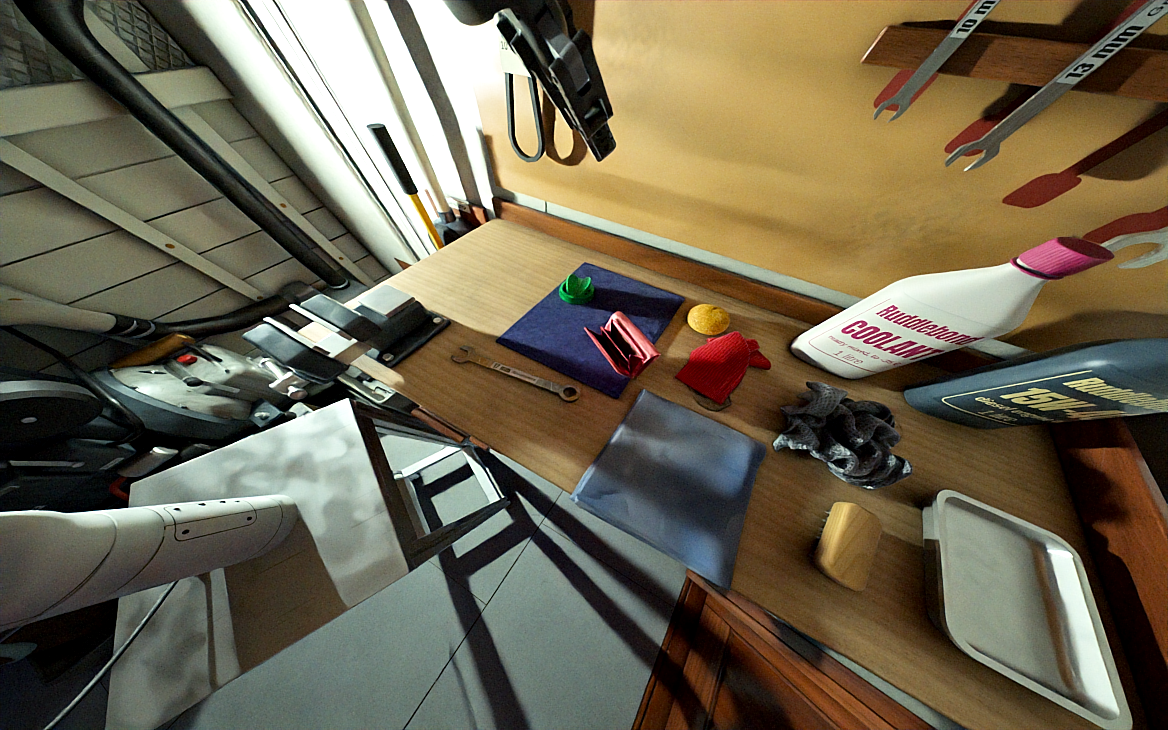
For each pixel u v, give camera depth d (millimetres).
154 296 863
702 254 475
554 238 592
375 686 774
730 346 406
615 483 310
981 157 229
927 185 276
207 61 683
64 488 591
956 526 300
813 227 353
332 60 505
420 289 486
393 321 372
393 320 372
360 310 375
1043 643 249
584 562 952
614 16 282
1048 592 267
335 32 456
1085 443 340
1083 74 184
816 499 313
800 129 286
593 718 756
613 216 482
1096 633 238
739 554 281
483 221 667
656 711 767
